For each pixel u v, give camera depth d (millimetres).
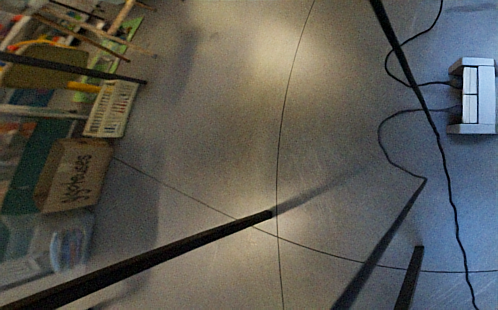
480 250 506
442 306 431
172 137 490
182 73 596
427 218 533
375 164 574
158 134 480
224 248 392
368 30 708
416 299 435
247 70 633
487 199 560
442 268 481
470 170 585
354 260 465
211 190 457
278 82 629
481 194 564
